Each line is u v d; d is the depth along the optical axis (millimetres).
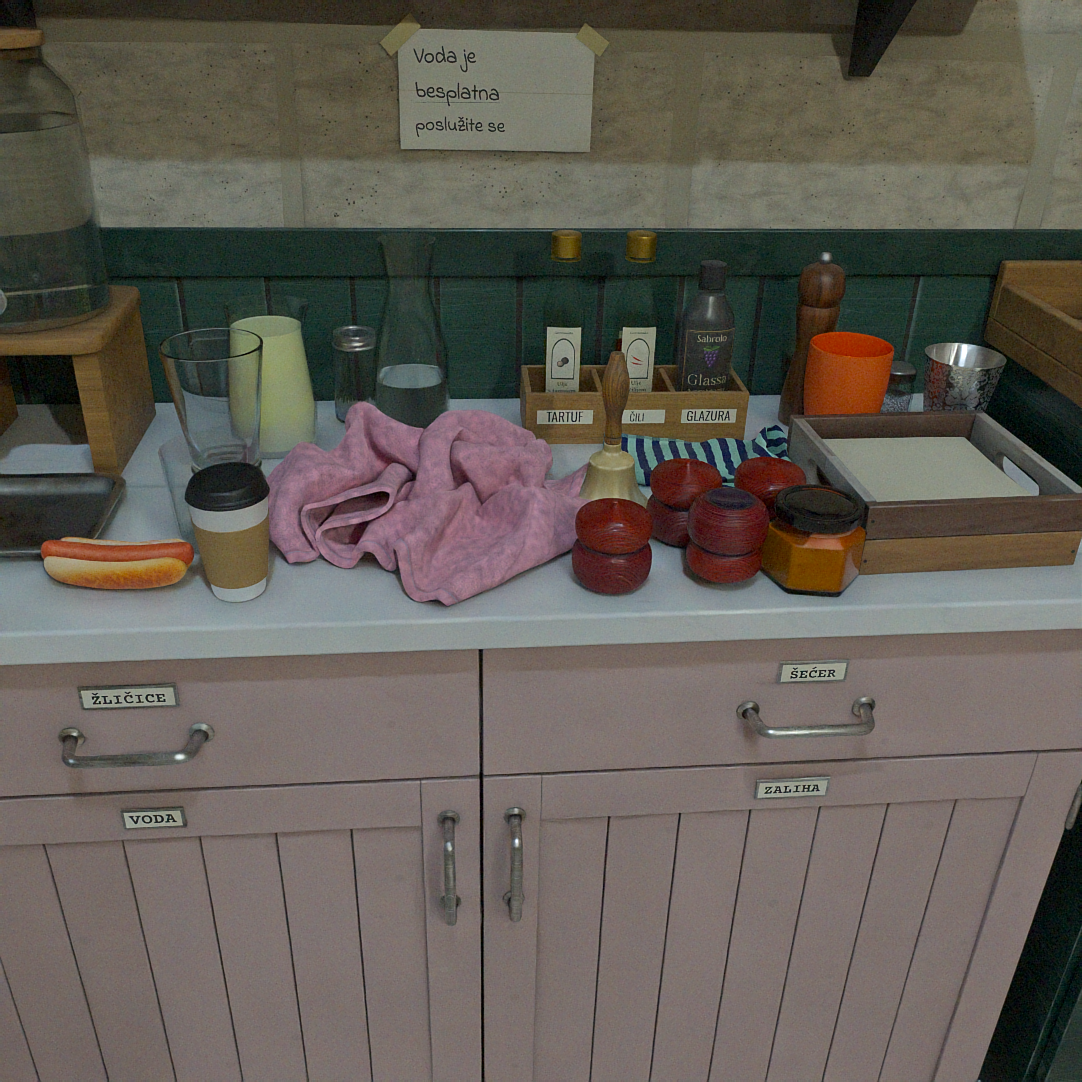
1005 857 1110
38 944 1050
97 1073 1149
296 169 1184
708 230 1248
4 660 860
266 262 1218
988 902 1147
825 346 1191
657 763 1003
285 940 1079
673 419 1197
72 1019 1105
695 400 1187
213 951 1077
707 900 1107
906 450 1082
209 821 987
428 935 1086
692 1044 1219
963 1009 1224
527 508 954
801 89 1190
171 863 1015
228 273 1220
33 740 925
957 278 1311
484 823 1019
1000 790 1062
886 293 1313
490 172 1203
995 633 965
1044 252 1298
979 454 1079
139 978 1085
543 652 929
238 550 863
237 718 933
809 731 951
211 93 1138
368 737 957
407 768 978
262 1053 1158
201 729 932
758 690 972
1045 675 995
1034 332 1226
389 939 1092
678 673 954
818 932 1147
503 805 1010
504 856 1042
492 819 1018
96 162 1159
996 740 1028
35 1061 1131
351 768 972
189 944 1069
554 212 1231
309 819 997
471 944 1098
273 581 928
